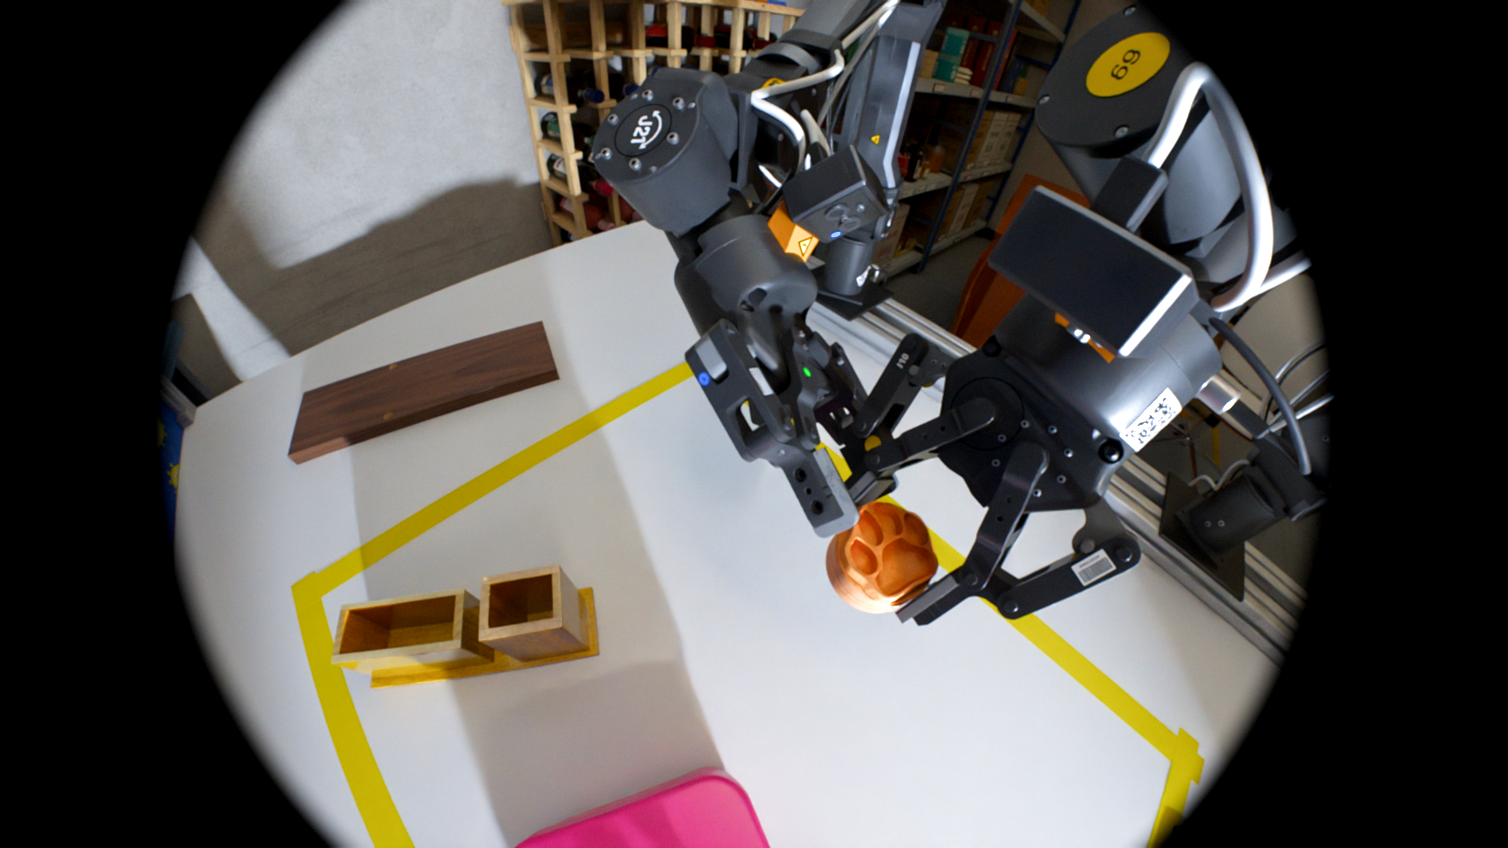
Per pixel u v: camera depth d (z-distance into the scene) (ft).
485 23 2.495
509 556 1.163
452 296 2.005
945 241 8.427
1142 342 0.248
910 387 0.666
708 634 1.083
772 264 0.666
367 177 2.609
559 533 1.230
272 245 2.345
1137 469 1.443
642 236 2.563
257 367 2.682
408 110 2.533
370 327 1.800
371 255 2.974
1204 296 0.315
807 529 1.320
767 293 0.674
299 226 2.428
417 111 2.583
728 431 0.582
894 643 1.100
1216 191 0.256
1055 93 0.322
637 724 0.920
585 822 0.572
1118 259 0.238
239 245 2.161
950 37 4.469
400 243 3.102
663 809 0.599
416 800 0.727
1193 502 1.311
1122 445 0.407
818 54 0.756
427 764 0.784
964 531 1.357
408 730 0.823
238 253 2.182
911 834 0.790
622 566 1.185
